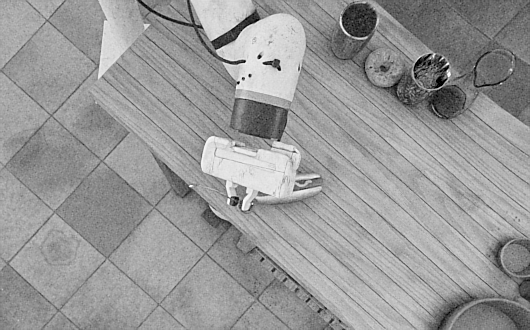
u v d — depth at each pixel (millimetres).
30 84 1759
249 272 1736
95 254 1734
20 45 1765
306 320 1731
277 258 838
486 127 852
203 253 1738
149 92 849
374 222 843
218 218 1700
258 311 1730
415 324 835
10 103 1755
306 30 857
